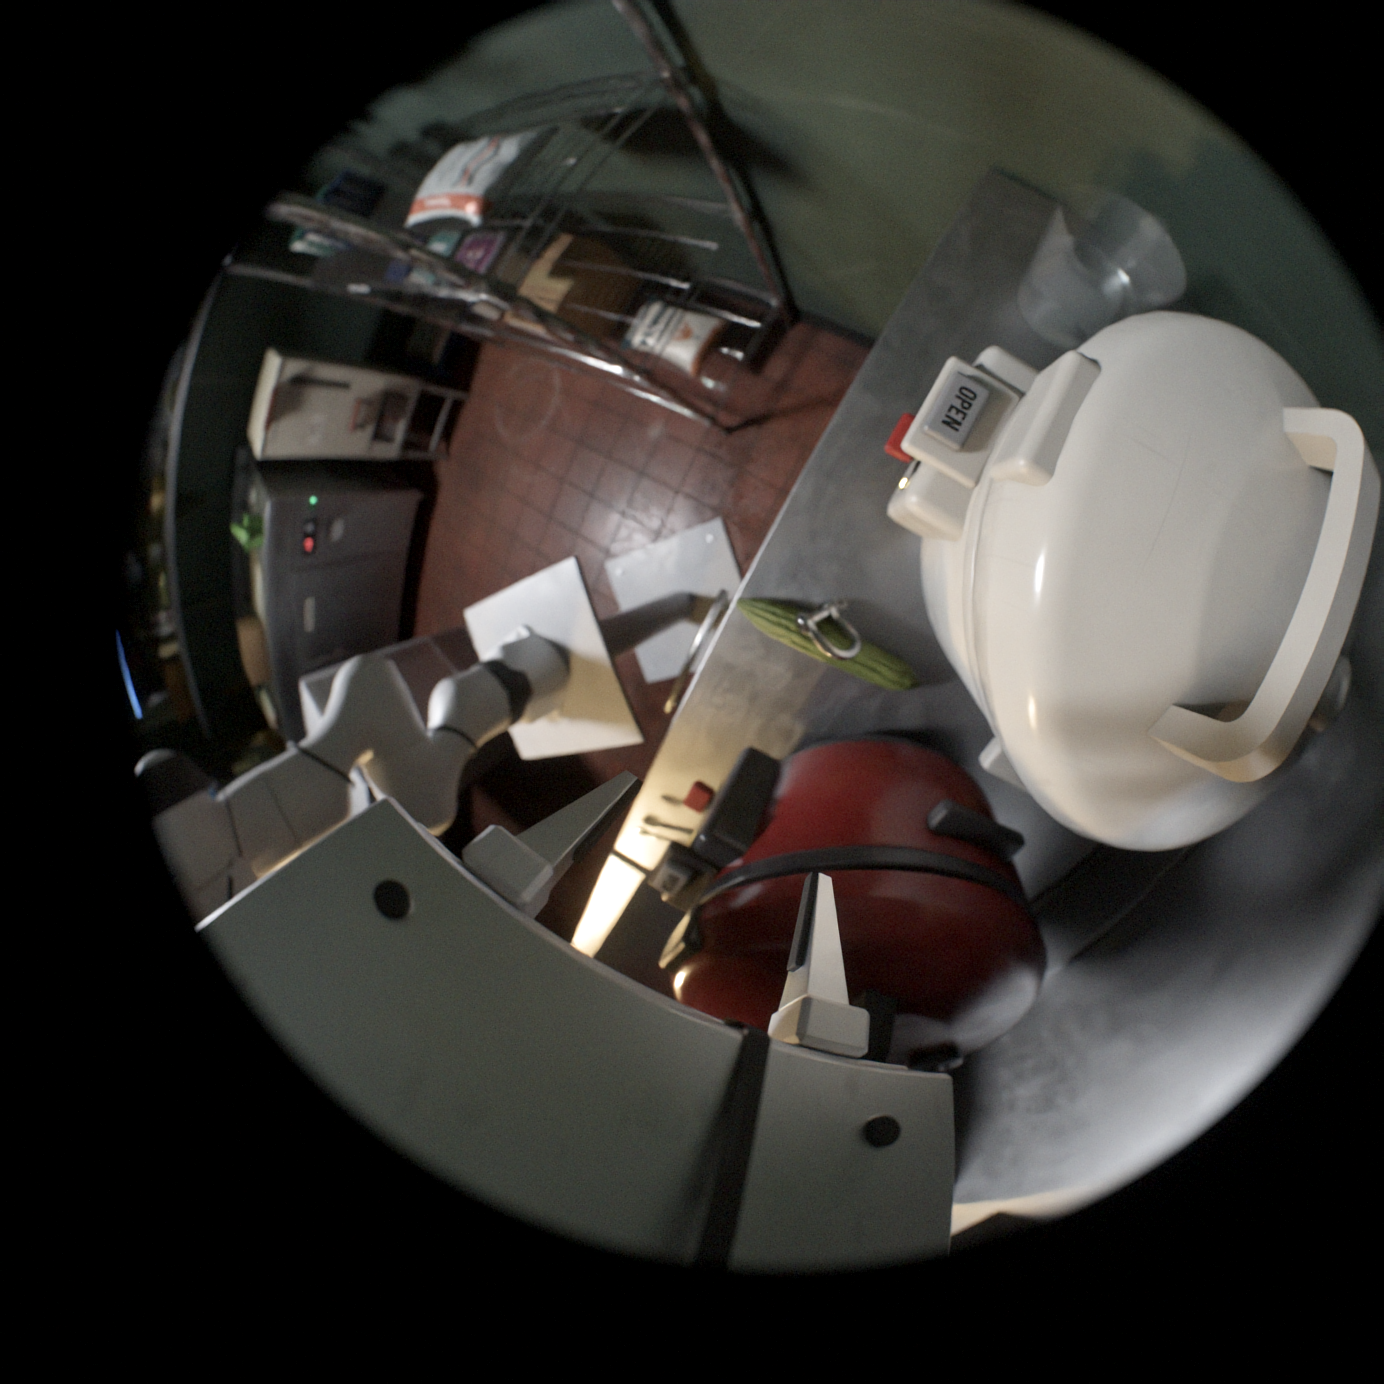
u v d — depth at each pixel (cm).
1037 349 30.8
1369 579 13.9
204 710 60.1
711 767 46.4
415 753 36.5
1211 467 9.1
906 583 38.3
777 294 88.9
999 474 14.3
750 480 122.0
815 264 71.1
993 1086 26.1
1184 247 18.5
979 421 17.7
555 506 135.1
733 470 122.2
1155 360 9.4
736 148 38.0
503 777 172.9
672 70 18.6
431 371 123.8
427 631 163.1
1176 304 24.8
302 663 95.8
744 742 44.9
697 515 127.1
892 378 34.3
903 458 27.3
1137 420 10.0
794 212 53.6
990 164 25.3
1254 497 8.6
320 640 103.7
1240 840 22.6
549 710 65.8
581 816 8.0
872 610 39.4
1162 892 28.9
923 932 17.2
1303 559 8.2
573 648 66.4
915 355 33.4
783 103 25.7
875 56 14.2
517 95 20.0
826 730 42.9
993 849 24.2
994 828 24.1
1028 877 43.1
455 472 140.8
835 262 67.1
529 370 125.5
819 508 38.2
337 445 82.4
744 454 120.6
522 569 143.3
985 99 15.5
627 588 135.3
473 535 145.1
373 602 129.2
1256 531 8.8
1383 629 11.2
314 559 90.5
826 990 6.3
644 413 122.6
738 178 46.7
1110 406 10.4
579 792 163.0
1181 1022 14.1
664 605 114.5
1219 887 21.8
